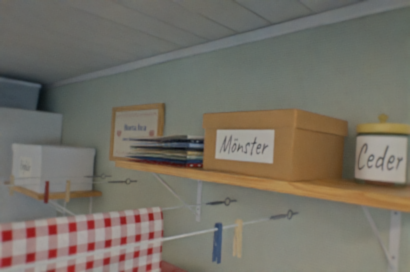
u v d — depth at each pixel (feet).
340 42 2.522
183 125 3.766
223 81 3.362
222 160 2.291
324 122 2.106
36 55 4.537
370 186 1.845
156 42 3.648
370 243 2.303
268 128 2.020
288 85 2.826
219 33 3.246
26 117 5.739
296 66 2.780
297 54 2.779
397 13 2.249
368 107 2.355
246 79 3.152
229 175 2.125
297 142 1.920
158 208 2.478
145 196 4.220
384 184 1.828
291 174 1.891
